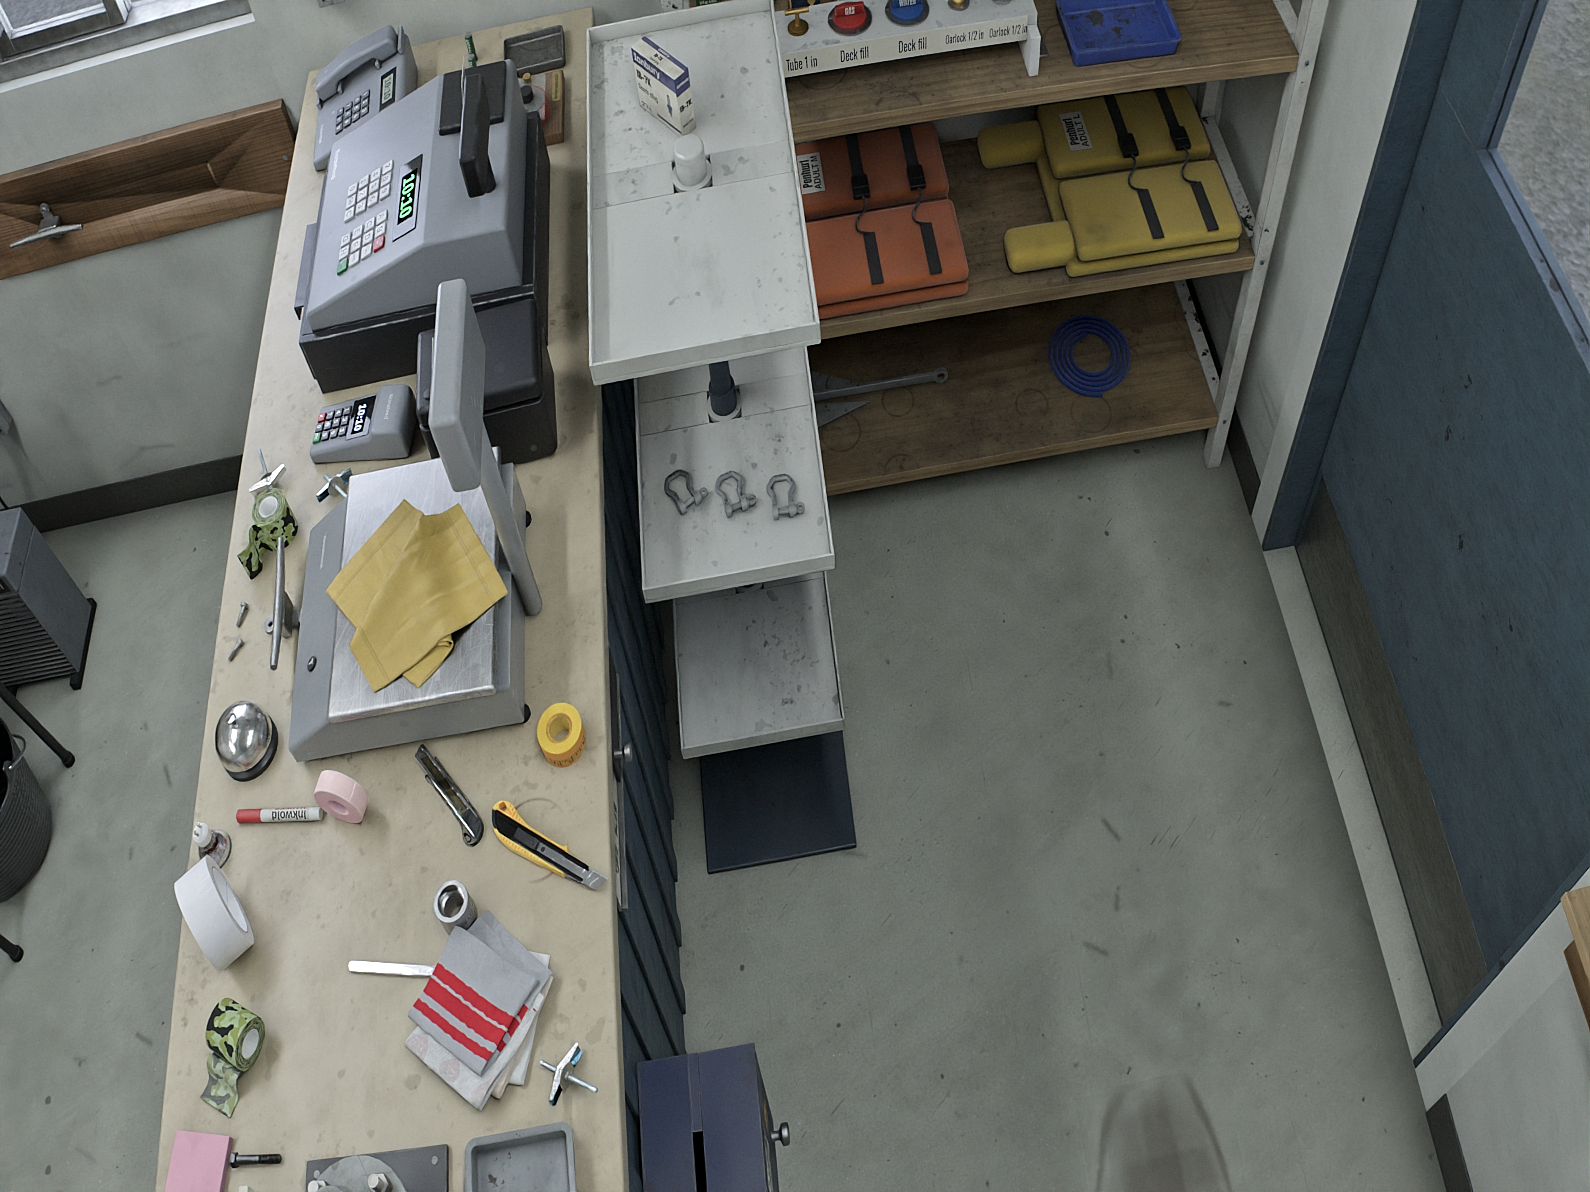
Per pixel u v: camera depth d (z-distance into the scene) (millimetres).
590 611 1698
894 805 2587
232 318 2750
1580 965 1651
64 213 2450
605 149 1760
